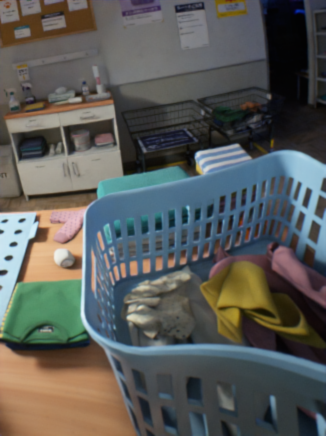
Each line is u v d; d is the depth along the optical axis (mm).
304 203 1309
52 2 2450
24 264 707
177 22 2359
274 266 370
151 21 2388
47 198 2437
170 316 349
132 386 234
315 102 2563
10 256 751
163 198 540
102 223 540
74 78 2559
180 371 206
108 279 510
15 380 345
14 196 2548
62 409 311
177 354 186
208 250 582
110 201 550
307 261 433
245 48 2314
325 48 2452
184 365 188
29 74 2600
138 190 547
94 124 2595
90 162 2283
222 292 349
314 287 338
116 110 2565
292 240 484
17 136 2489
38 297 517
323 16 2390
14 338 391
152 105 2518
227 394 288
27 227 879
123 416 298
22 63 2577
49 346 394
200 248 535
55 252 701
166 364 190
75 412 307
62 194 2433
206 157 782
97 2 2416
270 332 306
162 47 2418
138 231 550
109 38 2460
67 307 473
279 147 2139
